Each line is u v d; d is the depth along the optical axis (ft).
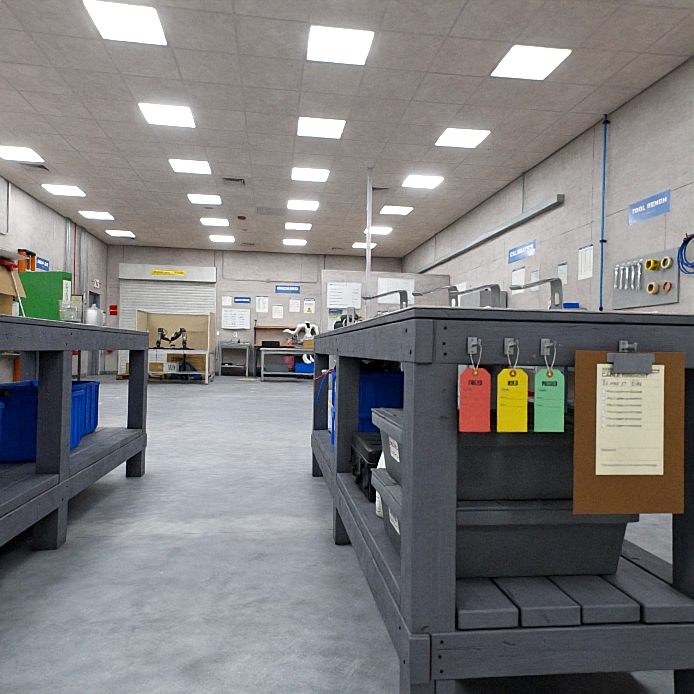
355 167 26.985
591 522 3.954
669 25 15.275
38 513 6.374
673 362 3.586
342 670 4.440
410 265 49.414
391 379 8.323
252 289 50.697
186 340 41.079
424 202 33.050
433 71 17.725
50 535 6.942
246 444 14.580
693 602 3.712
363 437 6.707
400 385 8.332
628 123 19.649
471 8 14.538
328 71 17.841
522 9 14.567
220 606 5.479
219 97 19.852
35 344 6.199
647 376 3.558
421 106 20.221
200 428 17.311
